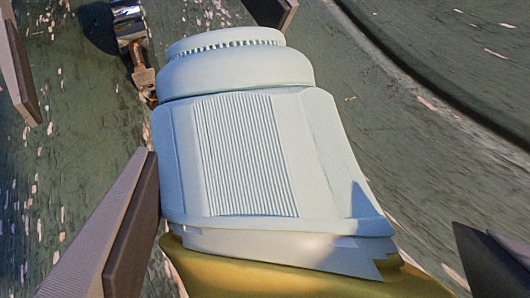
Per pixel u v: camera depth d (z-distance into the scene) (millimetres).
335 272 66
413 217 277
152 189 82
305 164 71
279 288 65
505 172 293
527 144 304
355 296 64
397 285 69
